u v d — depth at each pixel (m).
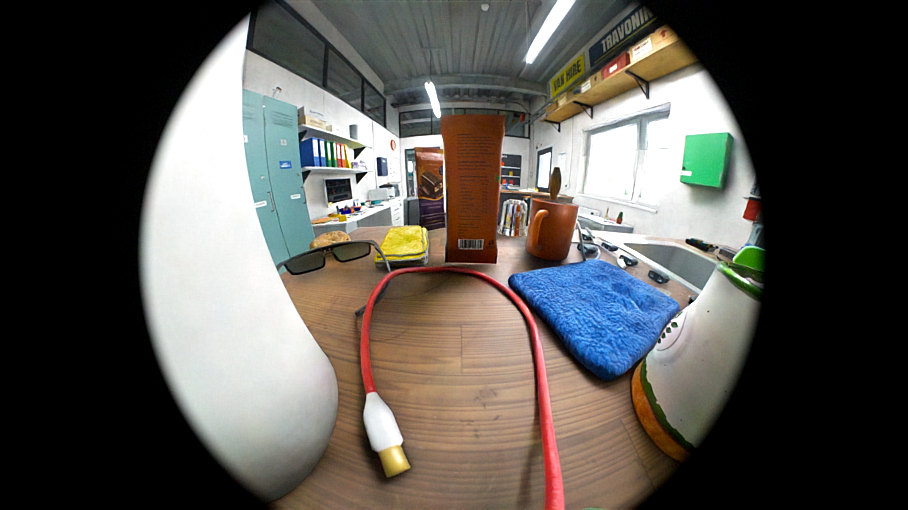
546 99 2.722
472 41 1.636
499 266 0.232
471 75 2.616
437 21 1.209
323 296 0.164
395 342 0.118
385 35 1.350
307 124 1.029
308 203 1.514
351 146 2.064
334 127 1.409
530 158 4.241
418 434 0.059
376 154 3.044
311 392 0.050
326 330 0.120
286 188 0.843
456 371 0.097
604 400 0.060
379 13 0.931
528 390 0.080
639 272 0.191
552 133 2.902
